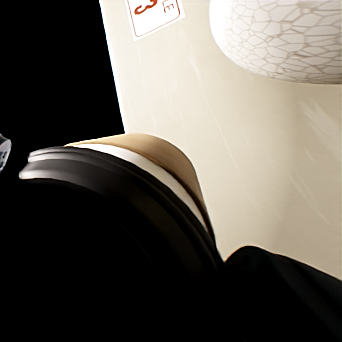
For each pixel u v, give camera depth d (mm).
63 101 1277
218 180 197
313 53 144
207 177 202
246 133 193
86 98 1192
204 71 218
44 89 1378
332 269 169
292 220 176
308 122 180
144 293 65
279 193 180
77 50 1285
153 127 235
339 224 169
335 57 143
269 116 189
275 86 191
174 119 225
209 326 60
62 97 1286
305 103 183
